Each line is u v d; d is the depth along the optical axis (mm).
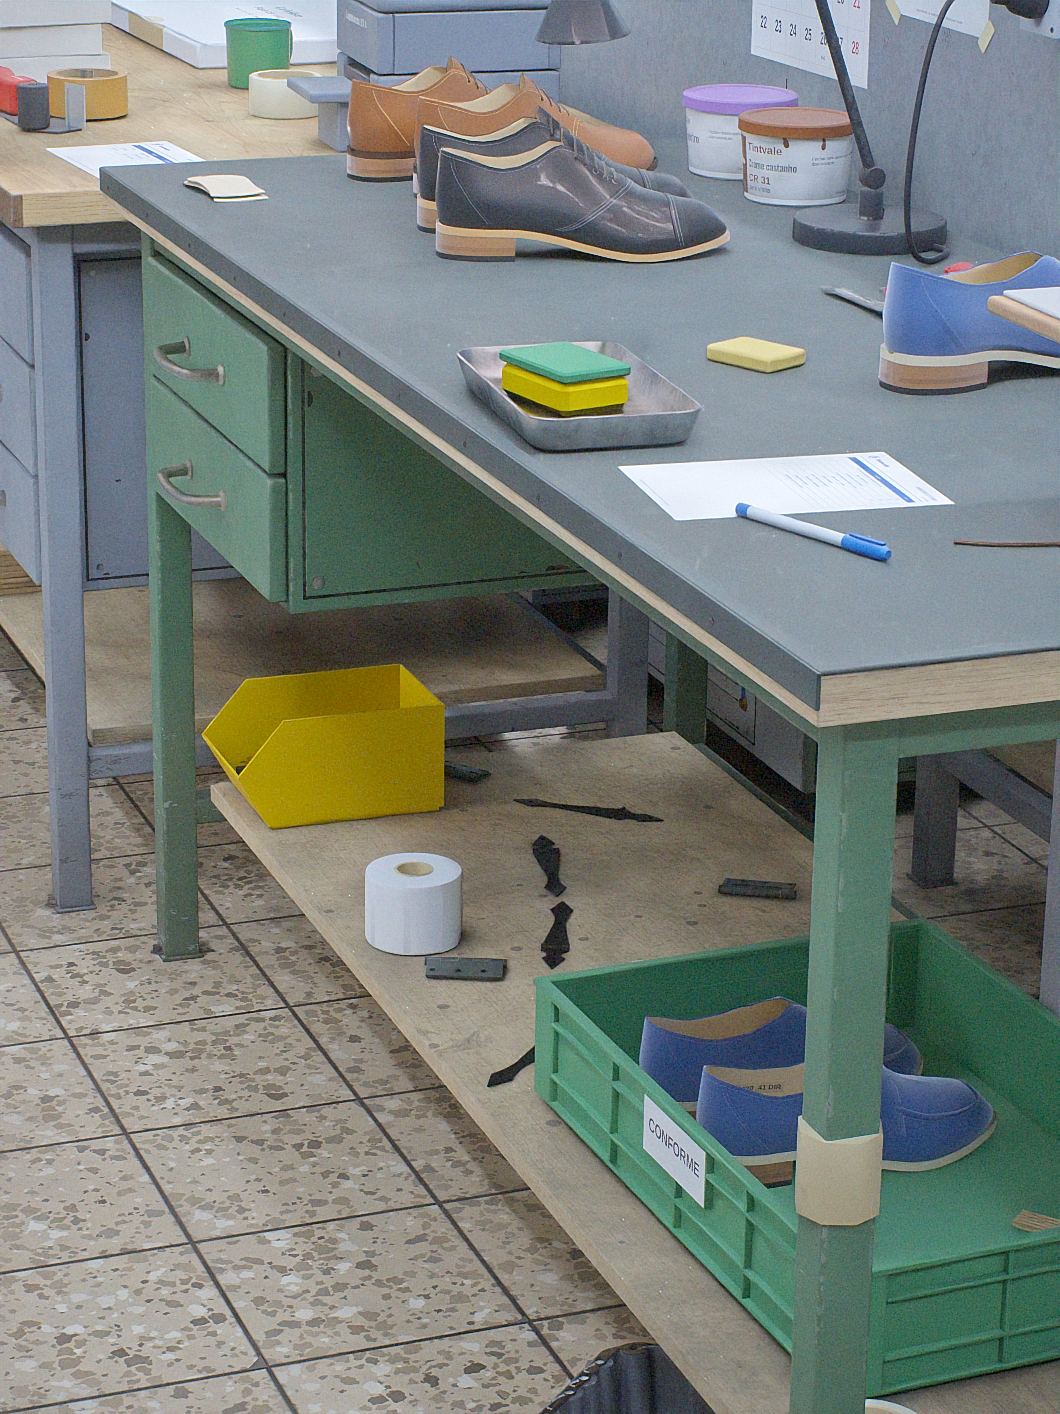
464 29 4004
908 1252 2869
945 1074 3196
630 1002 3164
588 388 2723
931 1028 3265
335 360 3015
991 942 4070
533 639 4447
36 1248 3326
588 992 3143
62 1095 3645
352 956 3475
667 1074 3050
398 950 3470
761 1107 2953
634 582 2424
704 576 2338
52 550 3970
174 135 4156
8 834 4352
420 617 4527
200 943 4033
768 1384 2692
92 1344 3155
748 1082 3010
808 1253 2348
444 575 3457
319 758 3786
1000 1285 2681
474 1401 3070
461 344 2972
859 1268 2343
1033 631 2234
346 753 3795
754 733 4511
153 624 3873
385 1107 3629
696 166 3729
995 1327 2692
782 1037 3092
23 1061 3722
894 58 3653
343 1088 3671
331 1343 3163
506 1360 3138
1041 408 2789
